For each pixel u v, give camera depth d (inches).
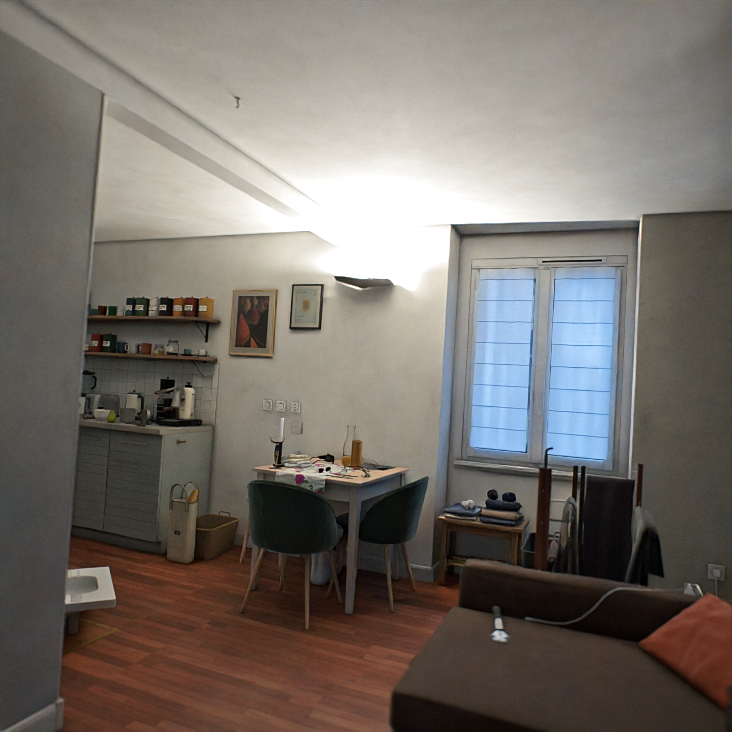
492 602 90.43
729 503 128.40
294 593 138.77
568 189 125.38
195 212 160.92
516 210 142.06
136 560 155.47
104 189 144.90
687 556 130.88
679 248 135.32
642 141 99.78
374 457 161.16
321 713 88.70
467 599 91.98
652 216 137.94
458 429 164.62
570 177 118.44
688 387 132.90
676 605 81.18
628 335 149.24
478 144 105.45
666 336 135.28
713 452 130.20
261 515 122.18
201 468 176.91
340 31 73.91
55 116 76.54
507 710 61.82
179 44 78.90
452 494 164.15
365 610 130.94
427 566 153.61
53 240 77.17
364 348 164.28
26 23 72.03
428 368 156.80
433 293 157.53
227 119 101.38
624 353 149.34
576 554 107.60
